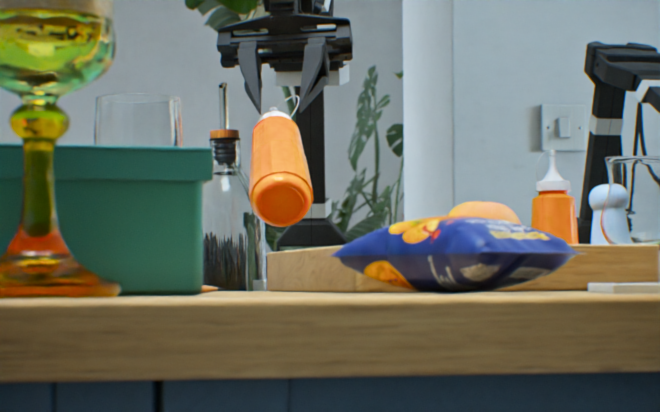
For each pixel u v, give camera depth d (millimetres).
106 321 740
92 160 877
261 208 1517
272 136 1576
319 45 1647
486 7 2764
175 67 6883
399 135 5840
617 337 790
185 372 746
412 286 947
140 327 743
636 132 1981
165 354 745
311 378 779
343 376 783
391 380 787
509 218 1305
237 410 771
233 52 1703
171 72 6878
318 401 779
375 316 766
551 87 2780
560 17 2790
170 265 891
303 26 1731
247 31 4619
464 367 773
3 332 731
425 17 2935
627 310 791
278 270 1313
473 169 2744
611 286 891
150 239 888
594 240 1760
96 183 881
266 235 4347
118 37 6841
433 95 2873
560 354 783
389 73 7072
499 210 1307
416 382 790
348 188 6069
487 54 2760
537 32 2780
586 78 2794
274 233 3740
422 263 927
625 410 811
